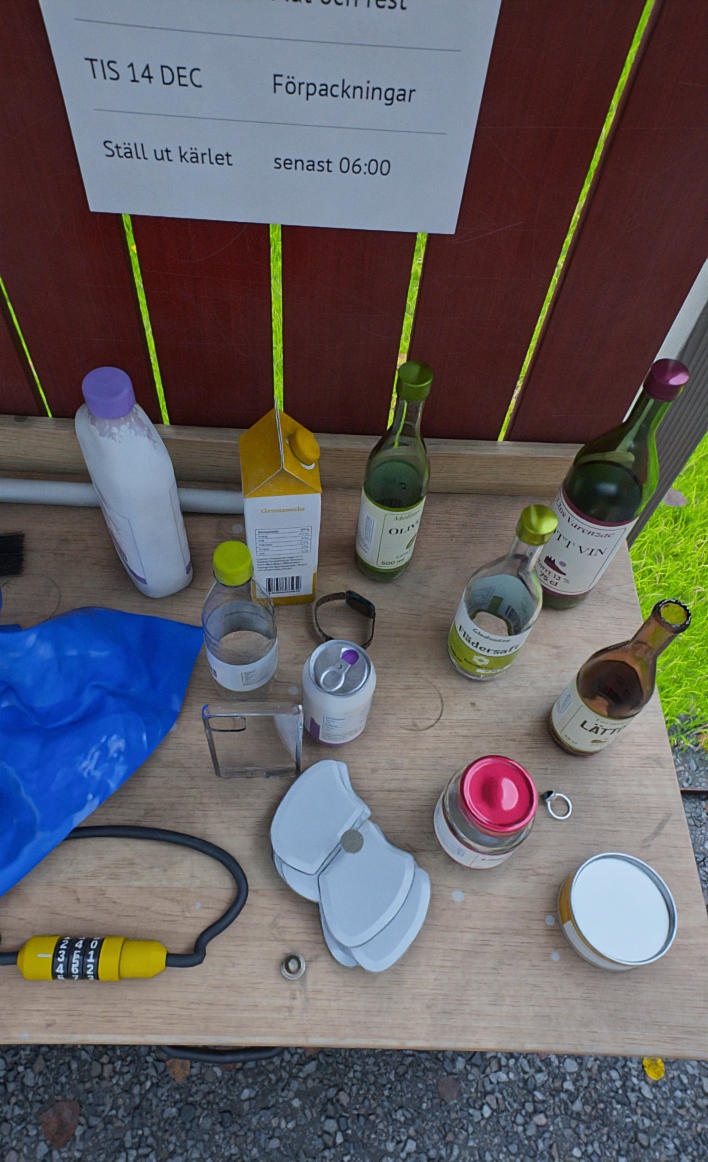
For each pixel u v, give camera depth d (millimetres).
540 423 861
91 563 853
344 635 825
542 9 540
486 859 670
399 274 707
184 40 553
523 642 755
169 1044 658
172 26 547
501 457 875
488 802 637
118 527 738
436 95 579
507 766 653
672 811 749
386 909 665
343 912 662
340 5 535
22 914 674
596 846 728
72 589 835
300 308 739
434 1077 1326
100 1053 1318
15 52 567
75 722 731
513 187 640
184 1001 647
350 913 662
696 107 590
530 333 760
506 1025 651
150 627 807
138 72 571
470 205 653
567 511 736
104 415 651
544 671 816
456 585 864
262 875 699
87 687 746
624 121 598
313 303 734
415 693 795
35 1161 1246
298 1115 1290
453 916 691
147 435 677
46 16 546
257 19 542
